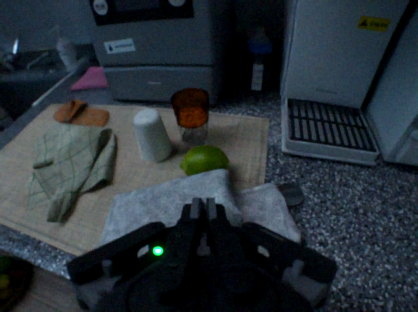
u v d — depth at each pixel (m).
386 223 0.262
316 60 0.351
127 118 0.447
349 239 0.254
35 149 0.401
